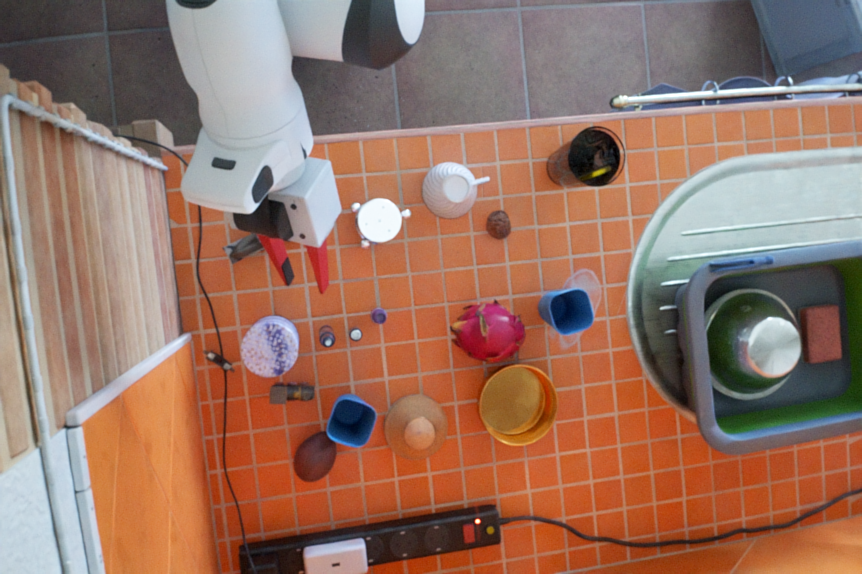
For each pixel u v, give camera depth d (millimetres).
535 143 1275
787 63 2290
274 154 677
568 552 1319
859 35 1957
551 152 1280
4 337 504
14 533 475
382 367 1249
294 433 1230
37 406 541
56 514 548
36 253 586
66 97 2008
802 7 2128
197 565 1040
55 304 617
